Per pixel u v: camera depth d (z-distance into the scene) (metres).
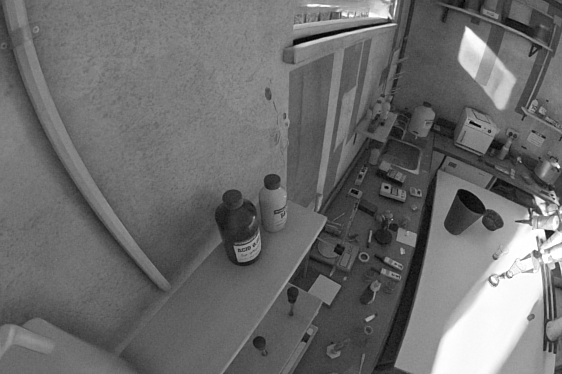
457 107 2.284
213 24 0.307
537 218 1.190
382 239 1.370
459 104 2.252
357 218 1.500
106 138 0.244
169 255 0.427
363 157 1.965
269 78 0.493
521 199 2.118
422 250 2.080
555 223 1.047
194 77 0.326
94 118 0.220
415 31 2.038
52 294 0.219
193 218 0.456
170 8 0.236
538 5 1.115
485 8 1.378
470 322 1.143
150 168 0.323
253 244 0.440
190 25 0.275
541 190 1.741
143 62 0.245
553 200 1.669
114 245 0.305
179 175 0.382
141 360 0.323
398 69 2.106
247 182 0.589
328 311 1.081
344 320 1.047
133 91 0.251
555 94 1.504
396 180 1.708
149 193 0.338
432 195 2.522
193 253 0.496
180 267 0.470
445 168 2.250
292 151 0.755
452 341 1.076
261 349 0.511
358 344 0.962
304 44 0.532
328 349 0.949
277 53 0.477
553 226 1.054
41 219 0.193
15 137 0.143
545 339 0.916
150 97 0.277
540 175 1.806
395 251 1.326
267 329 0.679
